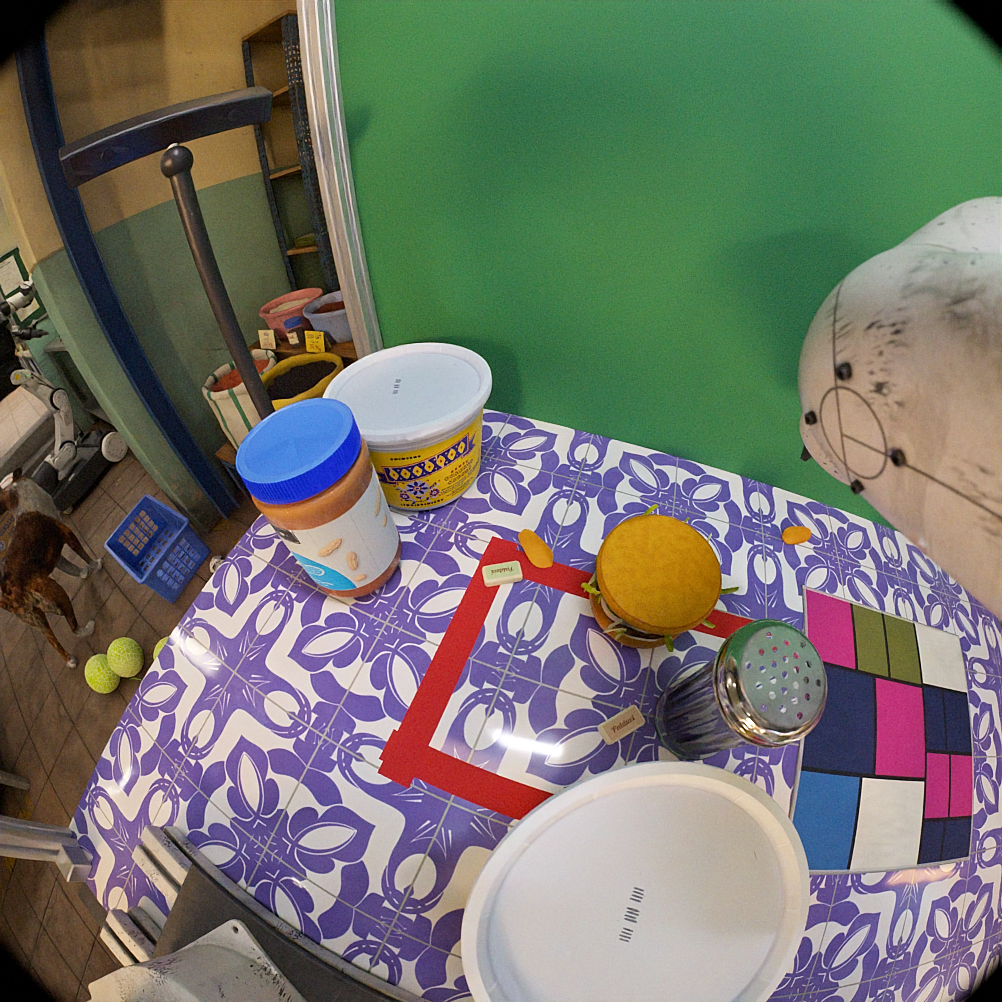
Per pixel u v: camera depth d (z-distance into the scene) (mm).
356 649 308
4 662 744
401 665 300
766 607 325
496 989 78
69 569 1030
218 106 127
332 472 228
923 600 303
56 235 396
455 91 225
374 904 169
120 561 998
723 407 389
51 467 1258
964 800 135
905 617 294
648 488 430
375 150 288
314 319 1064
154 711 242
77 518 1387
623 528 306
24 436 1615
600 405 456
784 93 137
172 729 235
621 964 85
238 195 942
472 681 293
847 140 139
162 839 146
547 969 86
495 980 82
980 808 118
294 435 238
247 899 147
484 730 266
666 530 302
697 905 100
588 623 325
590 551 375
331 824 208
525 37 170
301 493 221
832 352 66
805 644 170
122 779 188
